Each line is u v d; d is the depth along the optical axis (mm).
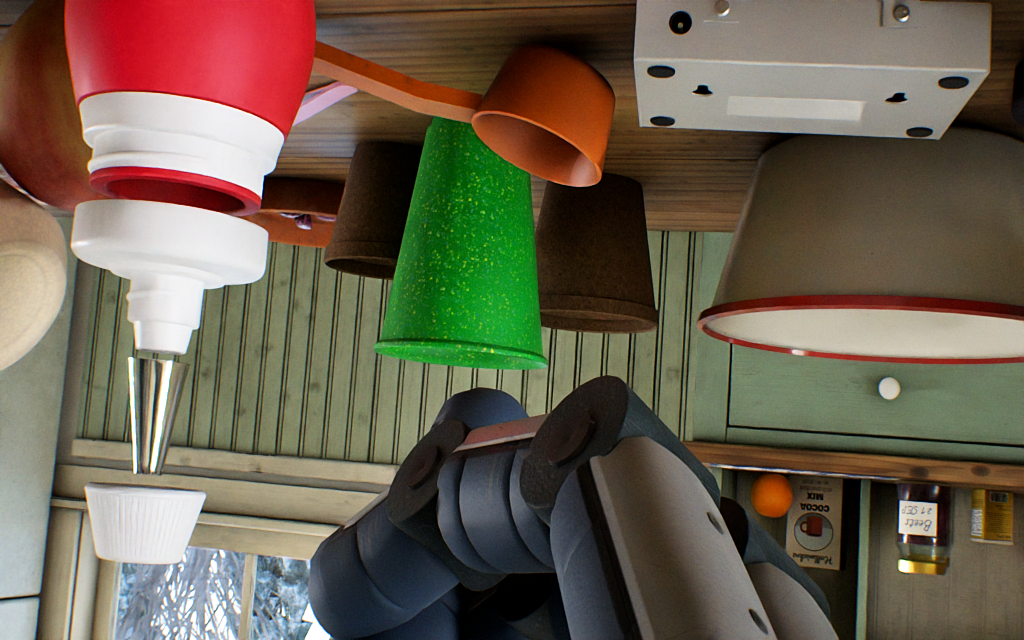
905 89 410
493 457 125
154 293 346
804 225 516
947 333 634
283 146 647
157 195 378
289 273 2668
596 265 629
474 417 163
